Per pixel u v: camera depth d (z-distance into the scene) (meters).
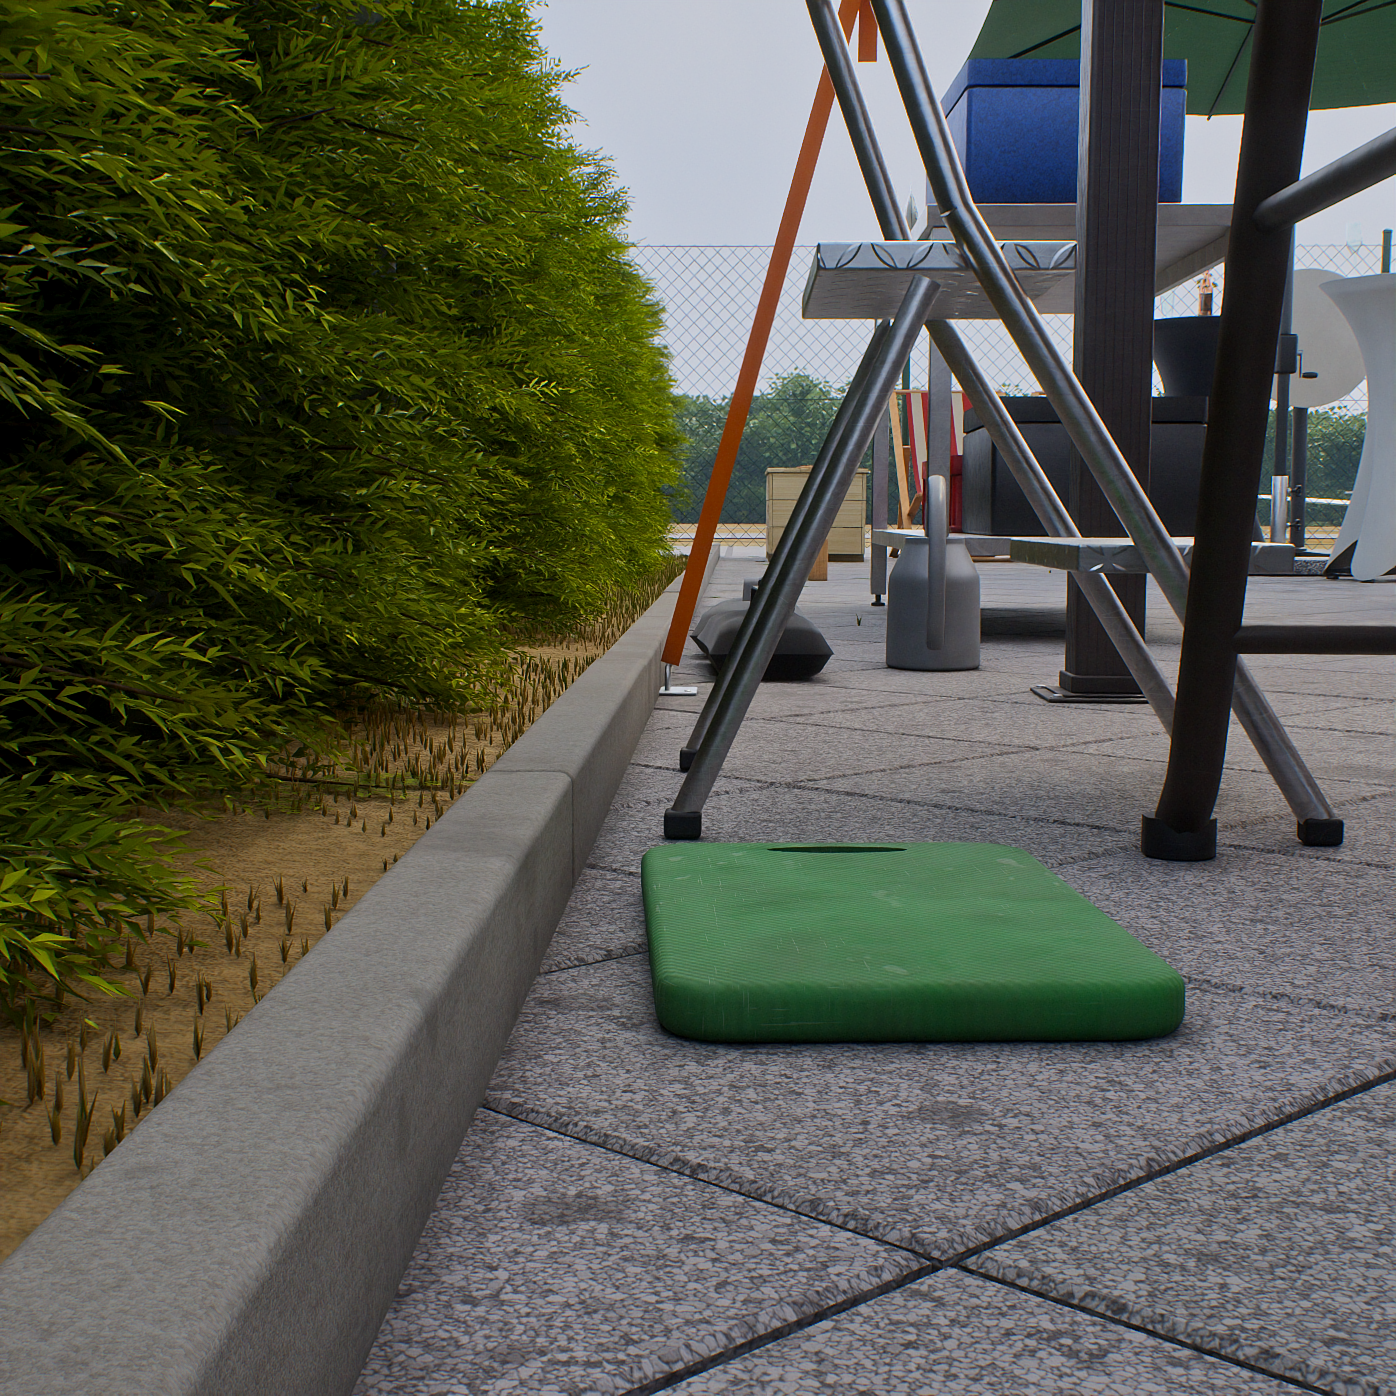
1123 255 2.551
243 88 1.969
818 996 0.904
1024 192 3.635
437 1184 0.703
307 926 1.175
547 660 3.187
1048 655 3.456
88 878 0.991
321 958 0.733
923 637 3.066
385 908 0.825
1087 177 2.549
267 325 1.653
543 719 1.585
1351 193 1.052
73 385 1.524
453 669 2.062
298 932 1.158
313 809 1.635
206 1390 0.398
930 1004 0.906
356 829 1.533
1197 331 8.647
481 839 1.000
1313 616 4.792
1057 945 0.990
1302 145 1.191
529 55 3.101
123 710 1.111
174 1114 0.544
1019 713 2.433
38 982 1.034
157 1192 0.482
